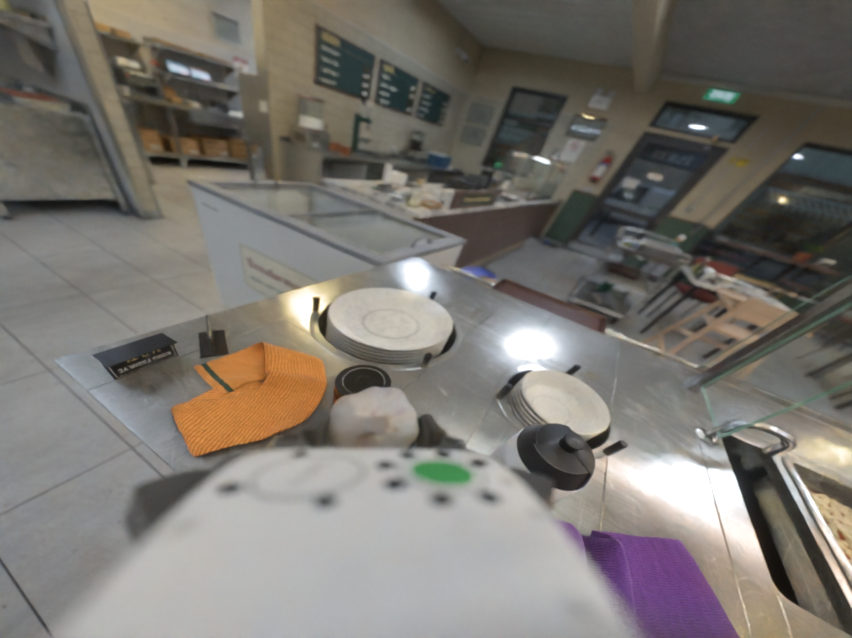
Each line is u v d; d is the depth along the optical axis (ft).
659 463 1.500
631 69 12.238
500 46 13.617
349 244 3.271
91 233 6.820
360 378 1.223
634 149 13.503
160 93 11.812
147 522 0.267
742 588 1.078
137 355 1.184
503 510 0.252
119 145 6.832
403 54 11.096
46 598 2.238
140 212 7.910
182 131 14.005
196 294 5.780
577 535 0.976
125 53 11.312
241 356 1.463
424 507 0.239
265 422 1.192
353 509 0.228
